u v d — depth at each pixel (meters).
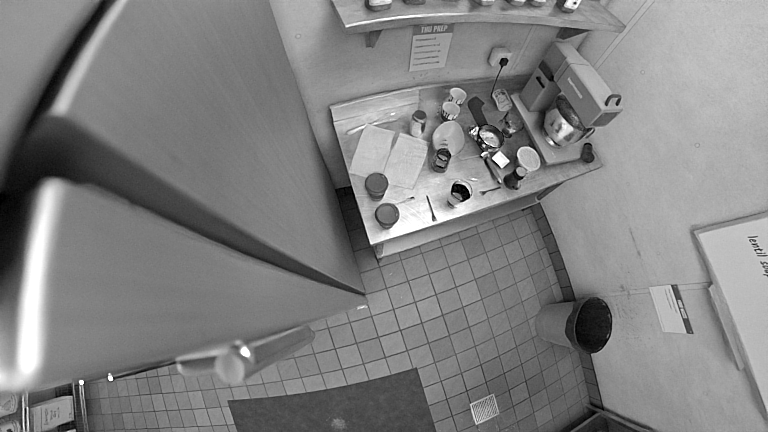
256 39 0.301
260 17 0.357
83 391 1.272
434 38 0.838
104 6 0.055
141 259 0.061
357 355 1.643
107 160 0.058
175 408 1.426
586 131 0.922
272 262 0.248
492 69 1.080
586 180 1.278
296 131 0.549
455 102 1.095
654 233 0.866
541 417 1.425
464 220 1.676
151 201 0.088
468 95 1.203
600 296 1.313
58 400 1.105
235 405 1.476
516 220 1.936
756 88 0.369
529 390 1.509
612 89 0.890
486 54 0.974
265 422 1.447
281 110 0.409
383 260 1.851
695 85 0.530
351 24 0.529
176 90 0.095
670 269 0.796
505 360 1.600
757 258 0.445
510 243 1.879
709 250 0.604
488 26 0.816
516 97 1.163
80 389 1.379
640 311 0.991
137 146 0.066
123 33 0.058
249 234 0.164
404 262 1.845
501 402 1.494
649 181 0.844
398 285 1.795
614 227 1.129
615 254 1.150
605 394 1.266
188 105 0.107
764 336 0.425
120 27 0.056
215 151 0.134
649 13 0.576
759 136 0.394
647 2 0.563
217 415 1.440
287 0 0.554
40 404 0.992
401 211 1.009
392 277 1.813
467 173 1.061
